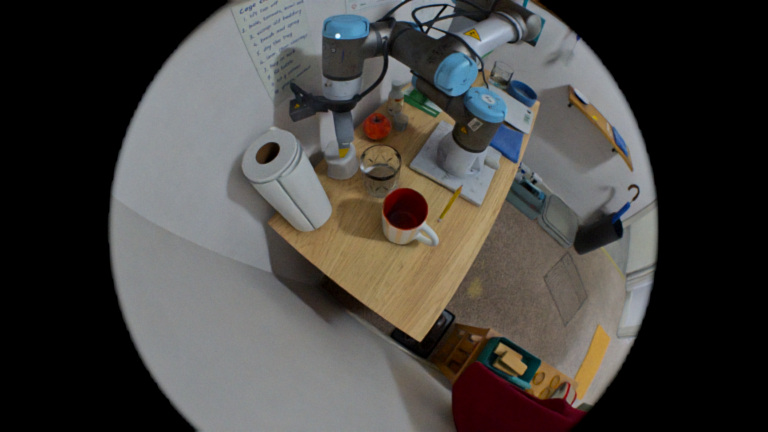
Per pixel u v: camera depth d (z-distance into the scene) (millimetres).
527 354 695
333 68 254
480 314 1236
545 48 628
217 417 81
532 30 186
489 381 370
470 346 958
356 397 286
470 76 227
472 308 1249
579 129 863
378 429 216
